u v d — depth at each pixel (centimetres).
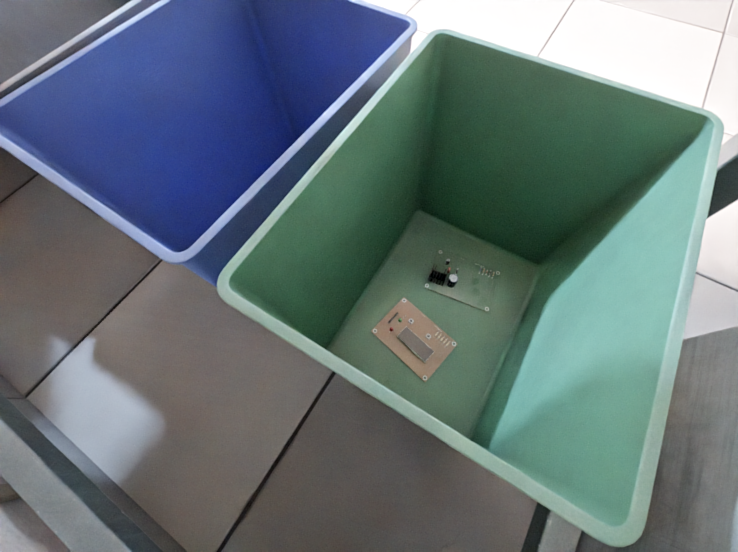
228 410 40.7
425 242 50.0
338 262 33.1
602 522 14.0
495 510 35.9
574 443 19.8
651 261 22.0
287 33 38.6
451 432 15.2
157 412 40.7
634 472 14.7
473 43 28.2
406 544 34.7
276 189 23.9
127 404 41.2
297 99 47.3
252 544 35.0
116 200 36.5
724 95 63.2
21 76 27.1
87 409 41.0
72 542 23.7
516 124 32.0
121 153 34.6
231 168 48.1
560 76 26.7
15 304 47.3
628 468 15.1
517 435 27.5
